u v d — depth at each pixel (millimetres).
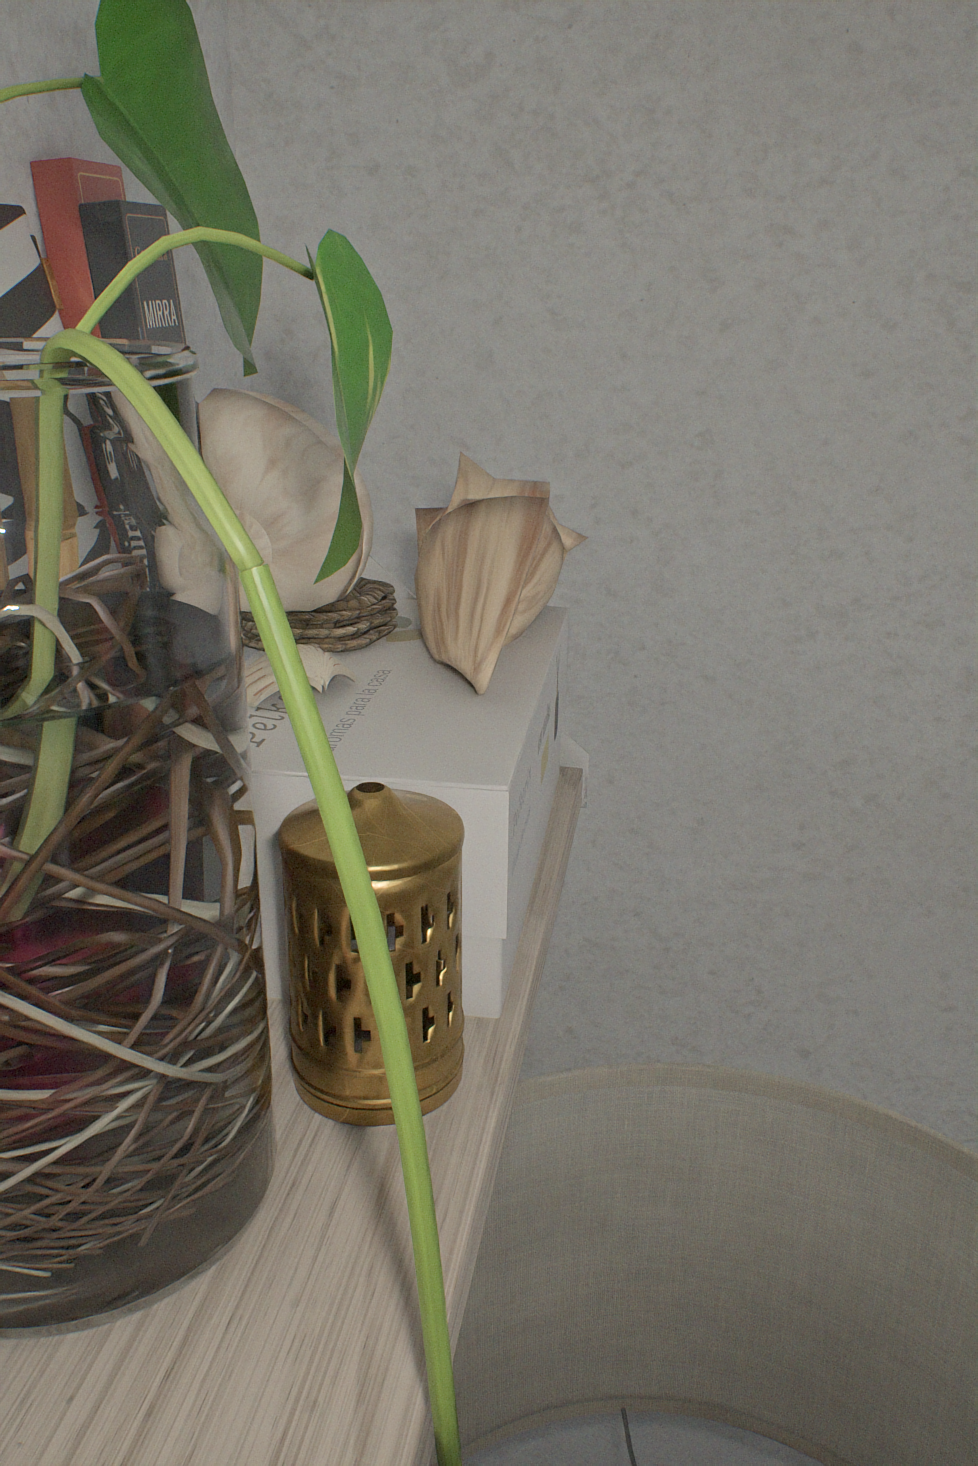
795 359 598
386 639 442
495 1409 656
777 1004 728
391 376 634
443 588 402
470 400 632
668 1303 654
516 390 626
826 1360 632
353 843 187
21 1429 222
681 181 579
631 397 618
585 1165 617
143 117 254
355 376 243
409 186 599
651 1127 613
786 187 572
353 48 582
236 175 293
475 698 382
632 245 592
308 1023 299
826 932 706
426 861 279
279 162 606
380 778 322
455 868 291
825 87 555
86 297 437
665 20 556
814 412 606
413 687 392
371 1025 290
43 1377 232
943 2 536
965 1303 561
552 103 576
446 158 592
